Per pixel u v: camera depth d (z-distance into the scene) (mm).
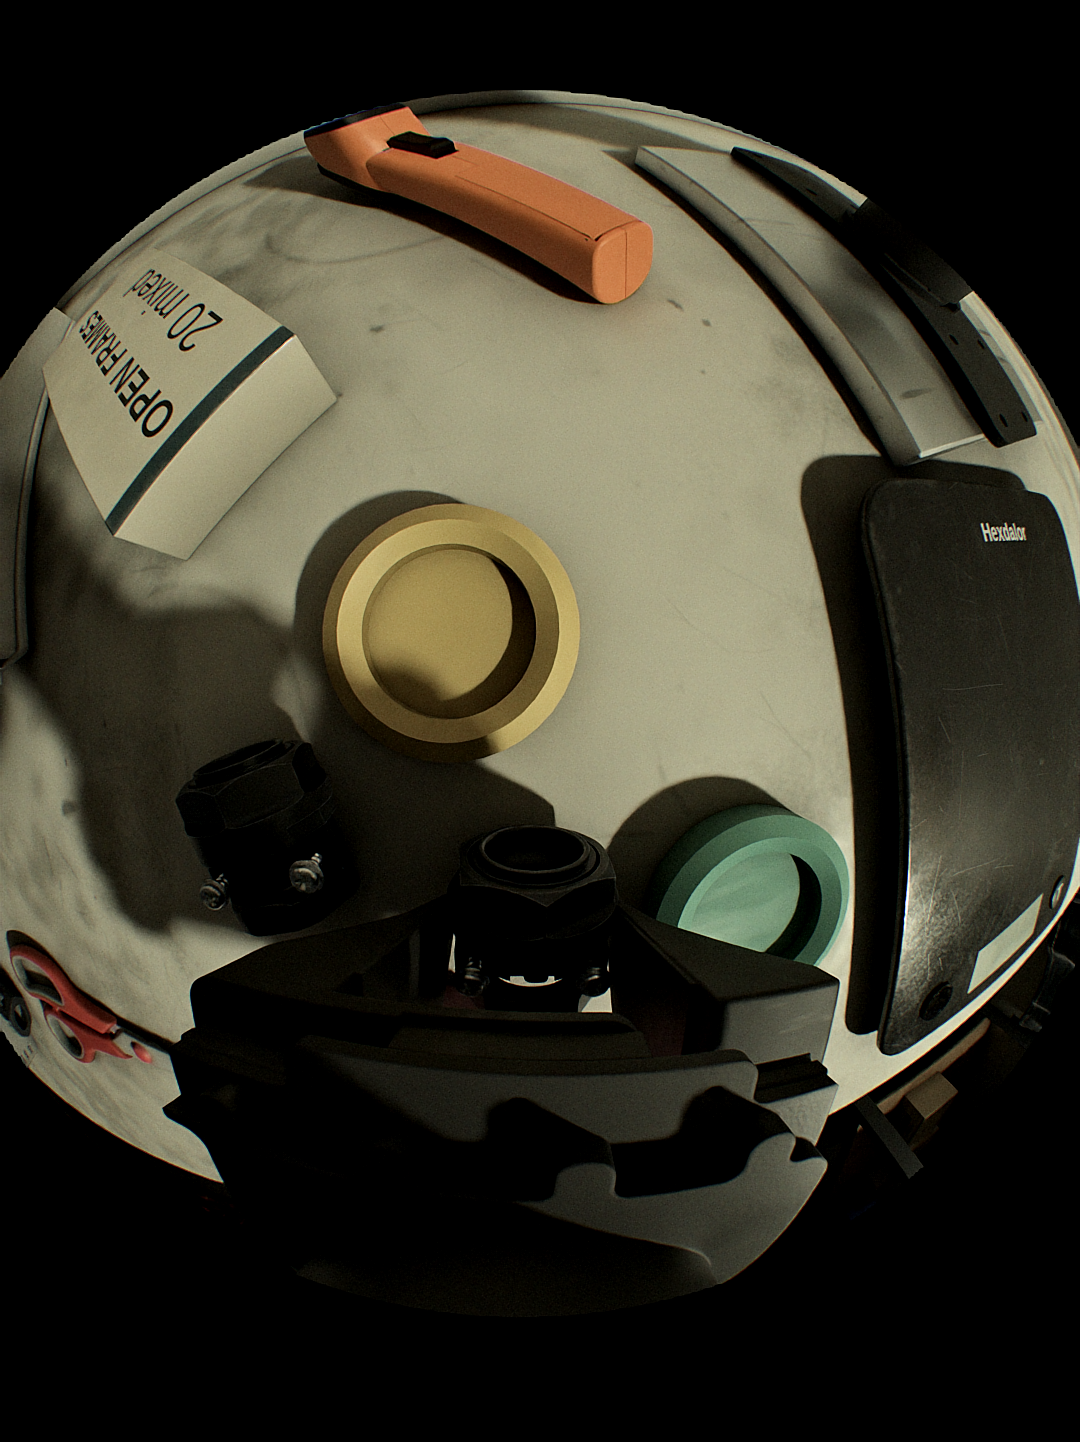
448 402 141
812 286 120
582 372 141
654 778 147
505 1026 56
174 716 145
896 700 130
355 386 141
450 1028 56
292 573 144
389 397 141
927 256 72
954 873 131
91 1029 144
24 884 149
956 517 125
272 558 143
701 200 126
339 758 146
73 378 99
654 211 136
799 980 62
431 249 137
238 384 101
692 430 142
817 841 129
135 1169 1187
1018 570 126
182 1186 1078
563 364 141
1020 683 128
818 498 143
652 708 146
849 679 146
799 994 59
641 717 146
